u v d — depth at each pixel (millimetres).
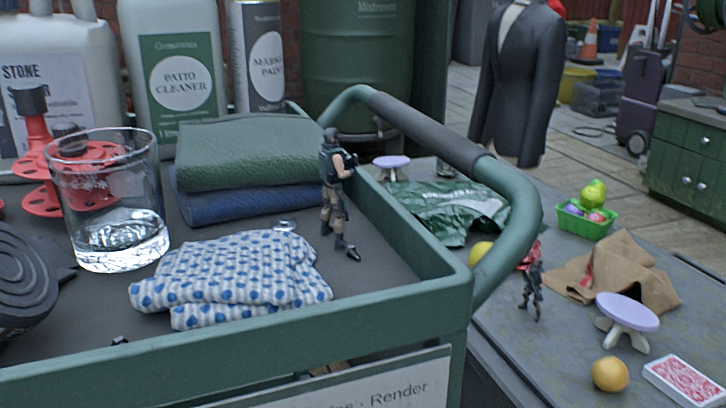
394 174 1431
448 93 4875
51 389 286
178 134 600
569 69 4659
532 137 2229
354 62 2483
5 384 276
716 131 2358
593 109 4158
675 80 2929
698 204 2492
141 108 640
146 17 602
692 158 2488
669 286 995
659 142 2646
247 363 325
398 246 469
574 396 749
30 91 506
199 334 309
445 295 361
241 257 423
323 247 478
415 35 2932
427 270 420
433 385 393
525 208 422
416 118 600
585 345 848
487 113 2573
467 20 5948
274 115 650
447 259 390
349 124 2625
